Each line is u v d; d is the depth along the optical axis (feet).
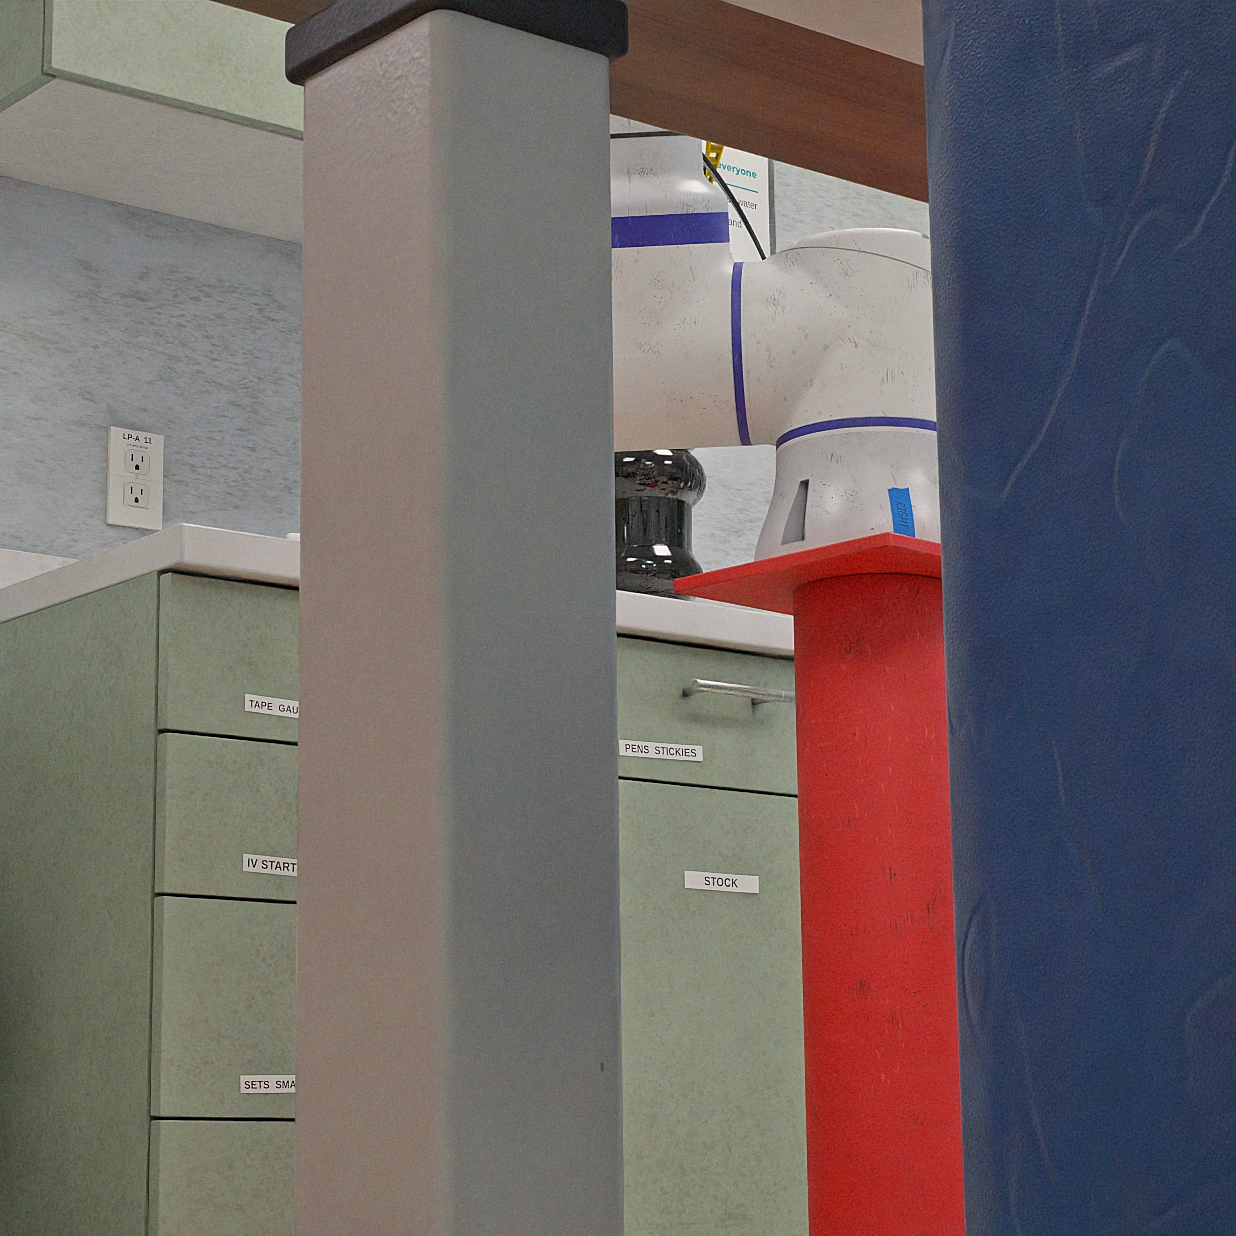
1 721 9.692
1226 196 1.881
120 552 9.199
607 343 3.044
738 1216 9.965
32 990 9.316
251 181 11.152
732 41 3.868
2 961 9.495
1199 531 1.866
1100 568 1.928
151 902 8.812
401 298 2.966
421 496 2.898
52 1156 9.094
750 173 13.498
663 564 10.306
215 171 11.041
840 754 7.896
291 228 11.688
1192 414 1.882
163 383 11.363
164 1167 8.621
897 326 8.067
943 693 7.974
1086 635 1.931
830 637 7.972
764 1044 10.163
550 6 3.051
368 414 2.989
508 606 2.905
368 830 2.903
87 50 10.144
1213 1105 1.805
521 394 2.959
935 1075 7.722
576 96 3.071
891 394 8.024
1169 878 1.853
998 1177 1.937
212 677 8.997
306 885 2.978
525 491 2.942
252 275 11.708
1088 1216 1.872
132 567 9.129
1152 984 1.853
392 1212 2.798
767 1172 10.078
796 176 13.743
